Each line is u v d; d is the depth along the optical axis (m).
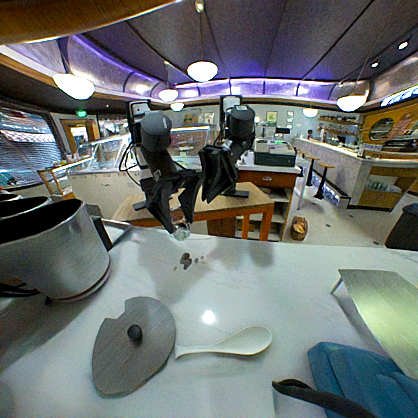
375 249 0.366
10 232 0.221
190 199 0.349
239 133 0.334
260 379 0.167
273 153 1.235
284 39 2.227
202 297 0.300
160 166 0.299
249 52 2.713
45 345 0.201
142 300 0.281
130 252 0.418
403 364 0.137
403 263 0.315
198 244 0.447
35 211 0.259
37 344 0.203
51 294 0.231
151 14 1.712
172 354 0.199
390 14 2.032
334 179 2.814
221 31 2.046
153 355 0.190
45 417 0.153
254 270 0.357
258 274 0.346
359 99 2.158
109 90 2.999
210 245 0.442
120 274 0.346
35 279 0.205
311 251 0.395
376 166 1.892
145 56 2.600
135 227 0.530
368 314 0.175
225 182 0.384
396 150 3.151
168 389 0.160
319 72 3.406
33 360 0.189
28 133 2.659
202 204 0.706
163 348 0.202
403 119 3.344
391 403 0.103
